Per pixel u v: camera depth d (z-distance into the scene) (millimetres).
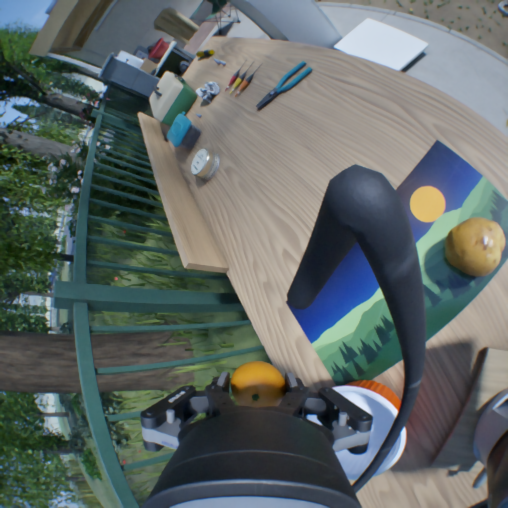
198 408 150
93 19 2031
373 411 284
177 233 542
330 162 416
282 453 54
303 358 396
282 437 63
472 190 232
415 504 154
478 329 205
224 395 137
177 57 2221
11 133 2578
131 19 2999
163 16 2496
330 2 1378
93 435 341
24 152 2894
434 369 239
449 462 152
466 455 135
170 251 981
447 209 261
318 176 432
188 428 103
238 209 582
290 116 503
